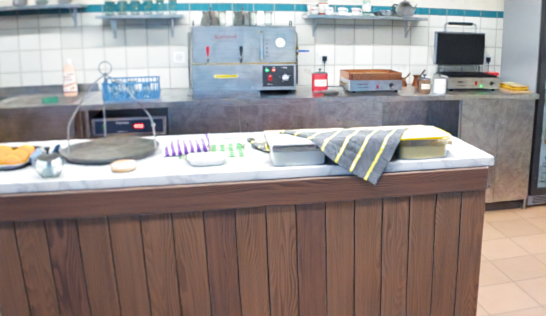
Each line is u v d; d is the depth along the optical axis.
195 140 2.034
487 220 4.085
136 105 3.223
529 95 4.084
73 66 3.489
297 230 1.870
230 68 3.591
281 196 1.819
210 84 3.571
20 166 1.685
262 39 3.616
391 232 1.986
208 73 3.551
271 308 1.902
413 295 2.075
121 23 3.660
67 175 1.644
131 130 3.313
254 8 3.939
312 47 4.140
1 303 1.590
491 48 4.618
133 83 3.297
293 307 1.928
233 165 1.835
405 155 1.974
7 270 1.578
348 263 1.958
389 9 4.265
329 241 1.916
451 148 2.178
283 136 1.892
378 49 4.309
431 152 2.002
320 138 1.856
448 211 2.042
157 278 1.748
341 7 4.142
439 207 2.026
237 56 3.588
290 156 1.838
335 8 4.129
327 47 4.177
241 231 1.807
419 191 1.979
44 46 3.516
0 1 3.346
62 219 1.608
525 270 3.262
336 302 1.978
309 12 4.000
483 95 3.961
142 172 1.713
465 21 4.489
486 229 3.906
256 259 1.845
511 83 4.302
